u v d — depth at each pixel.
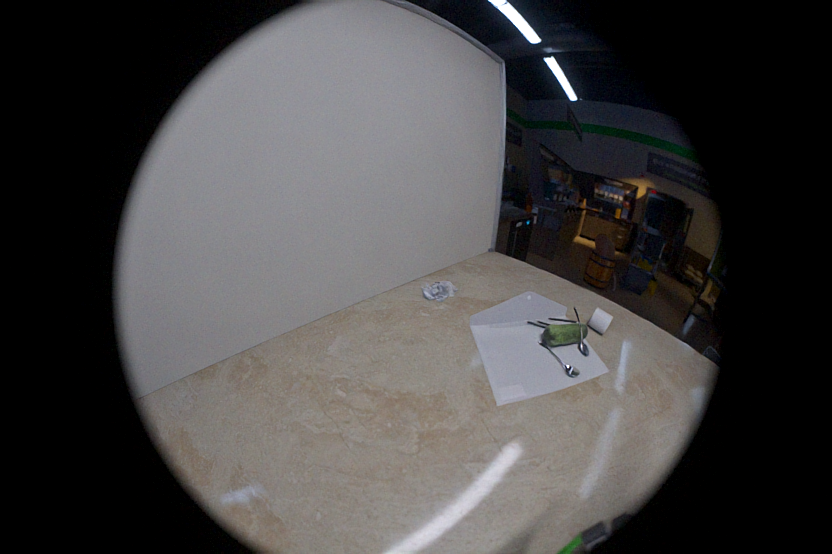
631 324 0.457
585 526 0.095
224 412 0.246
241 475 0.158
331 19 0.165
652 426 0.179
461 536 0.134
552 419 0.274
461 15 1.817
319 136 0.336
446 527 0.148
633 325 0.451
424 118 0.467
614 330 0.447
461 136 0.578
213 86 0.122
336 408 0.311
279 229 0.373
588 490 0.144
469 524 0.149
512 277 0.743
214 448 0.174
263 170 0.294
